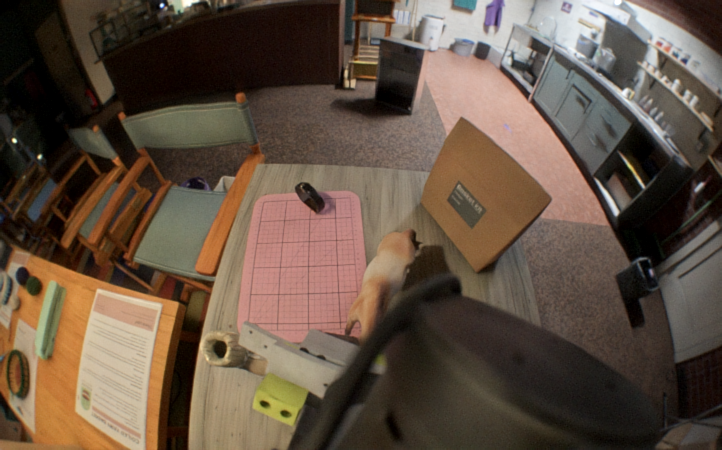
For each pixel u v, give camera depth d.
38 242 1.060
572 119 1.881
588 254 1.342
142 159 0.703
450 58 3.206
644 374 0.807
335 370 0.138
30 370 0.162
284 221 0.470
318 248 0.442
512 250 0.464
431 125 1.972
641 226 1.452
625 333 1.000
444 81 2.582
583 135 1.753
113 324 0.298
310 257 0.431
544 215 1.503
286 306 0.380
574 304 1.138
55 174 1.575
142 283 0.997
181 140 0.666
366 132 1.847
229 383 0.305
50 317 0.238
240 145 1.716
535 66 2.945
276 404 0.121
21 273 0.248
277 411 0.121
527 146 1.968
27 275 0.270
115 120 2.123
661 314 1.038
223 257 0.422
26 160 1.223
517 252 0.462
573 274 1.251
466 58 3.341
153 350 0.294
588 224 1.499
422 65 1.644
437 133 1.910
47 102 1.653
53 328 0.240
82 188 1.445
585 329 1.046
